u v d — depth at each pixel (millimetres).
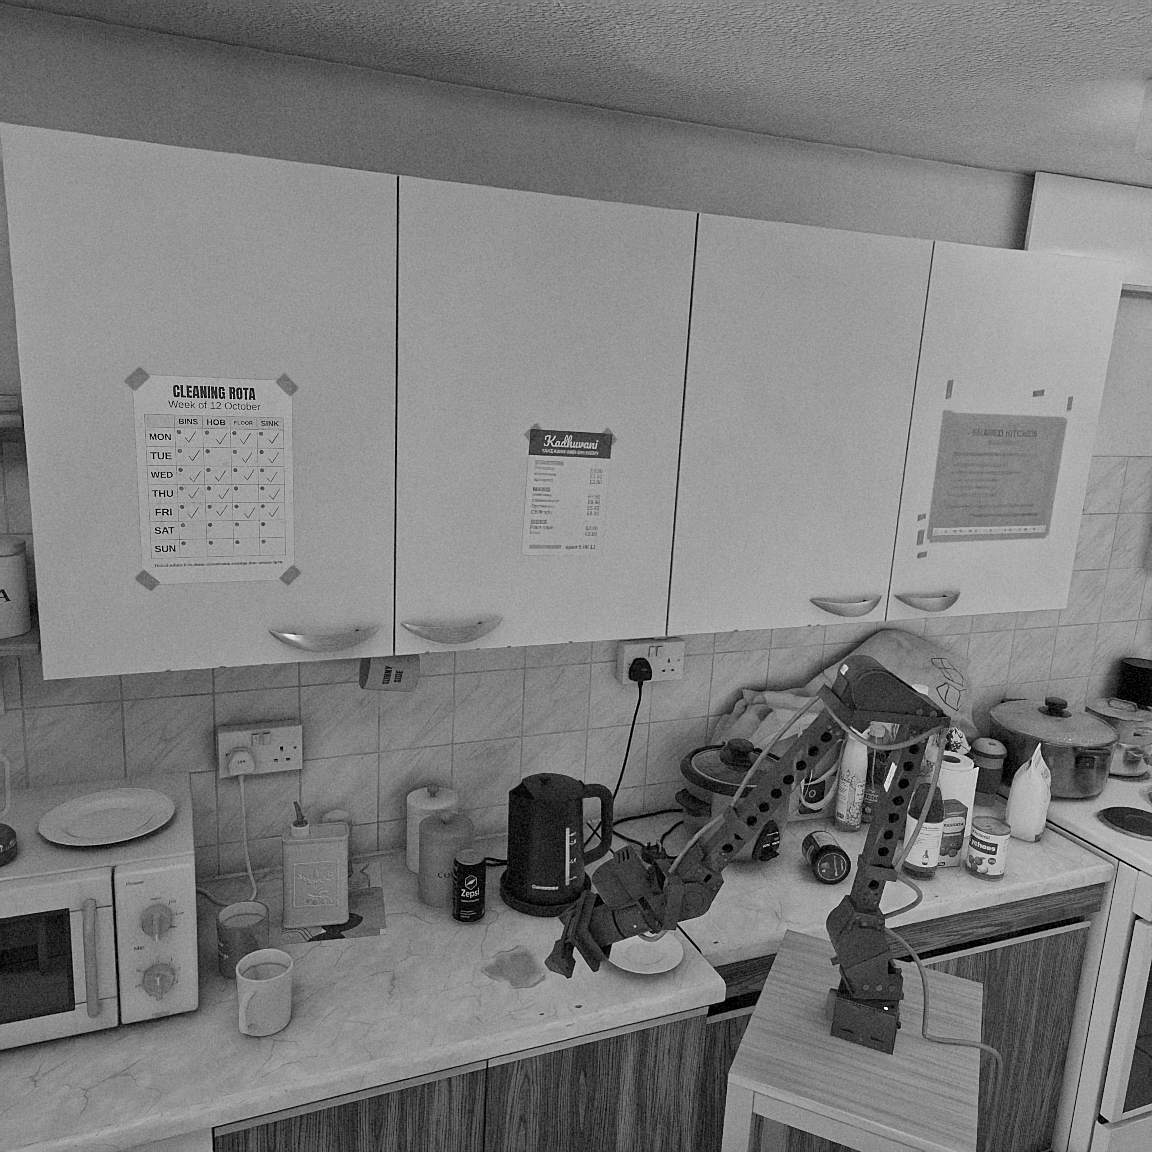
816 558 1859
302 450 1446
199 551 1421
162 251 1318
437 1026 1488
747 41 1416
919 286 1810
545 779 1806
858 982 1426
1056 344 1970
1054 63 1452
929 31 1341
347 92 1652
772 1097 1355
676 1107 1701
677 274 1616
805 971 1611
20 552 1494
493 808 2068
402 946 1681
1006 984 2098
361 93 1661
